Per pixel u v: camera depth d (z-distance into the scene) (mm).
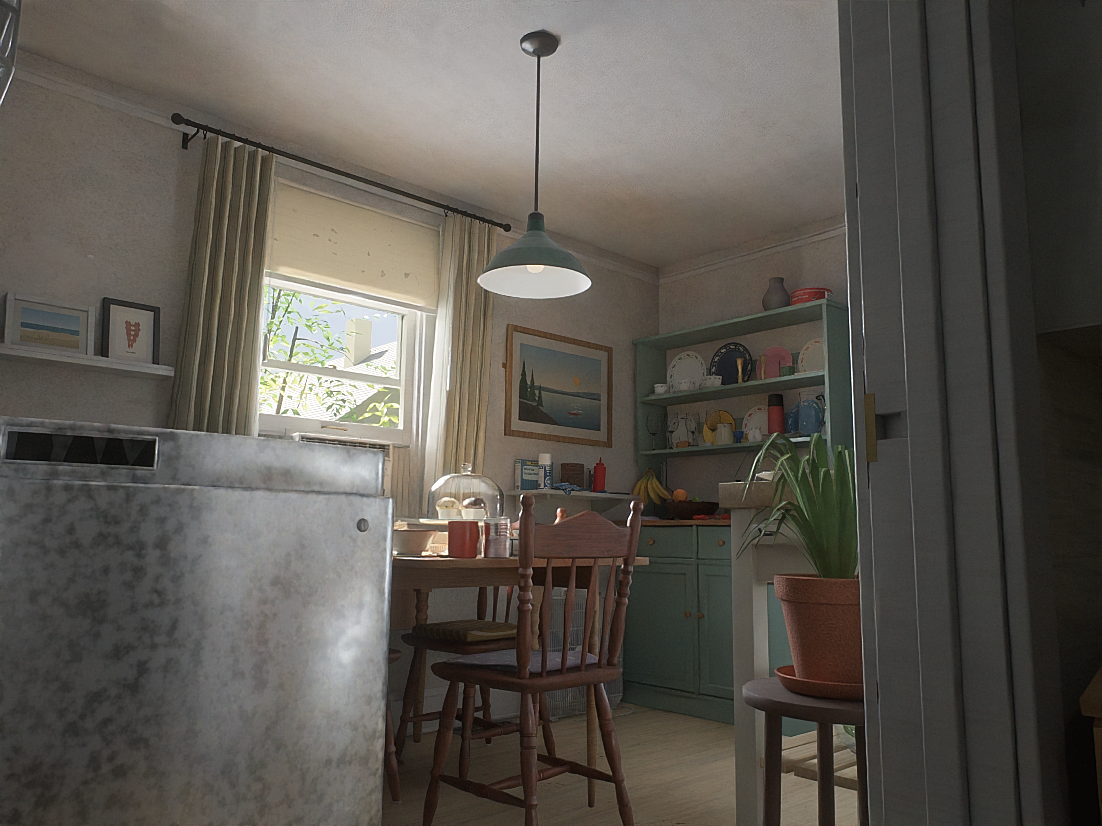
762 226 4215
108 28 2639
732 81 2890
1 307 2653
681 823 2422
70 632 1237
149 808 1273
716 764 3069
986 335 786
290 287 3353
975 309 794
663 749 3277
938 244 827
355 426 3487
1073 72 875
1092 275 841
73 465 1294
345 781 1499
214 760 1339
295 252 3243
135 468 1343
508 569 2863
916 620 803
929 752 769
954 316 808
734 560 1394
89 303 2825
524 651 2139
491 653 2499
